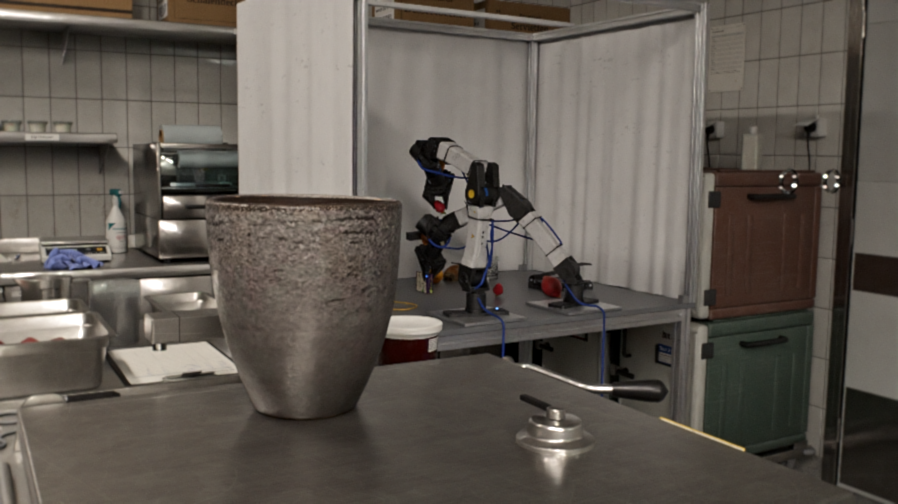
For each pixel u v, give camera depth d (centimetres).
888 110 321.9
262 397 116.5
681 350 300.6
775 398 339.8
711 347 318.7
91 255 329.1
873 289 330.4
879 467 331.0
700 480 96.8
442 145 270.3
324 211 108.2
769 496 92.3
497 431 113.5
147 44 379.1
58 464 99.0
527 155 375.3
